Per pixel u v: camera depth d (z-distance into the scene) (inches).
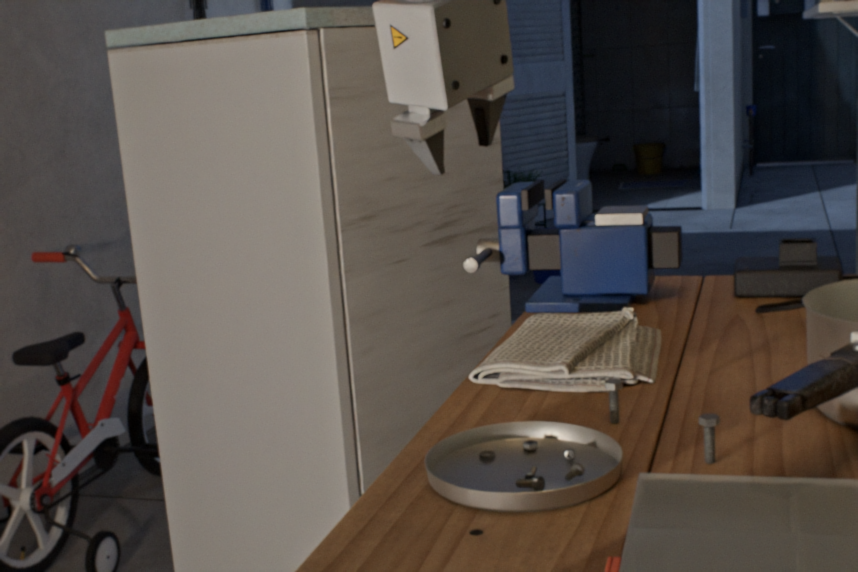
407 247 81.05
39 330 128.50
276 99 74.03
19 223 125.20
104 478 133.66
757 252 241.40
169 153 82.04
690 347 43.39
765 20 384.68
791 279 49.86
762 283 50.28
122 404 144.75
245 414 82.91
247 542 86.01
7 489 104.31
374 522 29.16
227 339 82.39
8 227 123.40
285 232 76.16
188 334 85.14
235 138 77.29
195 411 86.62
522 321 49.47
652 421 35.32
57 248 131.81
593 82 405.34
